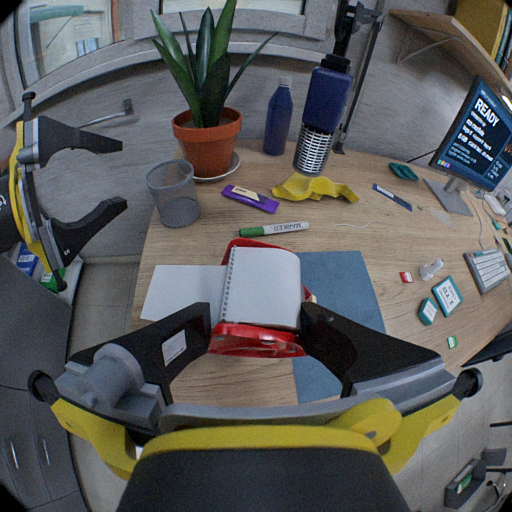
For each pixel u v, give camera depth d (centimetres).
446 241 43.5
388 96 45.8
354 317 30.0
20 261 58.3
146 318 26.5
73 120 37.6
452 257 40.6
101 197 66.9
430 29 17.7
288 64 39.5
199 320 10.4
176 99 44.1
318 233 38.6
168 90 41.2
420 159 66.9
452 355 26.5
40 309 55.4
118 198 16.8
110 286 99.4
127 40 25.9
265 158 50.9
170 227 35.3
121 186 65.3
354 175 52.1
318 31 30.9
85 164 52.5
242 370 24.6
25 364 37.2
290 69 40.8
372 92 45.4
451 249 42.2
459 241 44.8
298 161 25.4
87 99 34.4
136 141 52.1
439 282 35.6
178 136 33.3
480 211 60.7
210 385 22.9
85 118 39.1
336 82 15.4
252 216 39.1
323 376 24.8
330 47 36.0
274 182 45.5
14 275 41.4
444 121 49.4
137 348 6.5
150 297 28.3
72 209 67.3
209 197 40.8
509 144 29.0
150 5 18.6
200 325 10.5
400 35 26.9
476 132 30.3
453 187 55.2
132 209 76.3
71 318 83.5
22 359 36.4
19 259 58.6
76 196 62.5
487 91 18.7
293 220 39.7
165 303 28.2
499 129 26.3
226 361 25.0
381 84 42.6
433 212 49.6
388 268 36.0
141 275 30.0
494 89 22.8
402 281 34.7
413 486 44.5
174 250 33.2
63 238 12.1
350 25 10.4
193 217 36.2
